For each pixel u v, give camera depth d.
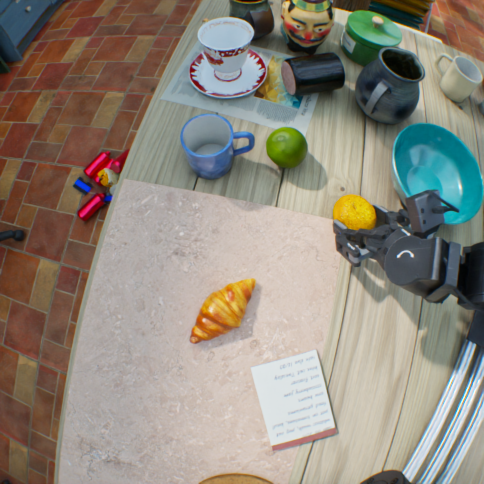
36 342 1.248
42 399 1.186
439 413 0.465
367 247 0.468
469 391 0.471
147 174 0.596
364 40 0.587
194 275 0.550
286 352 0.518
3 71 1.623
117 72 1.584
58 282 1.313
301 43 0.624
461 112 0.635
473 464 0.446
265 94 0.636
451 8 1.802
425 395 0.492
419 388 0.496
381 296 0.538
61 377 1.213
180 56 0.668
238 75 0.633
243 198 0.582
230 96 0.611
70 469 0.461
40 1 1.540
